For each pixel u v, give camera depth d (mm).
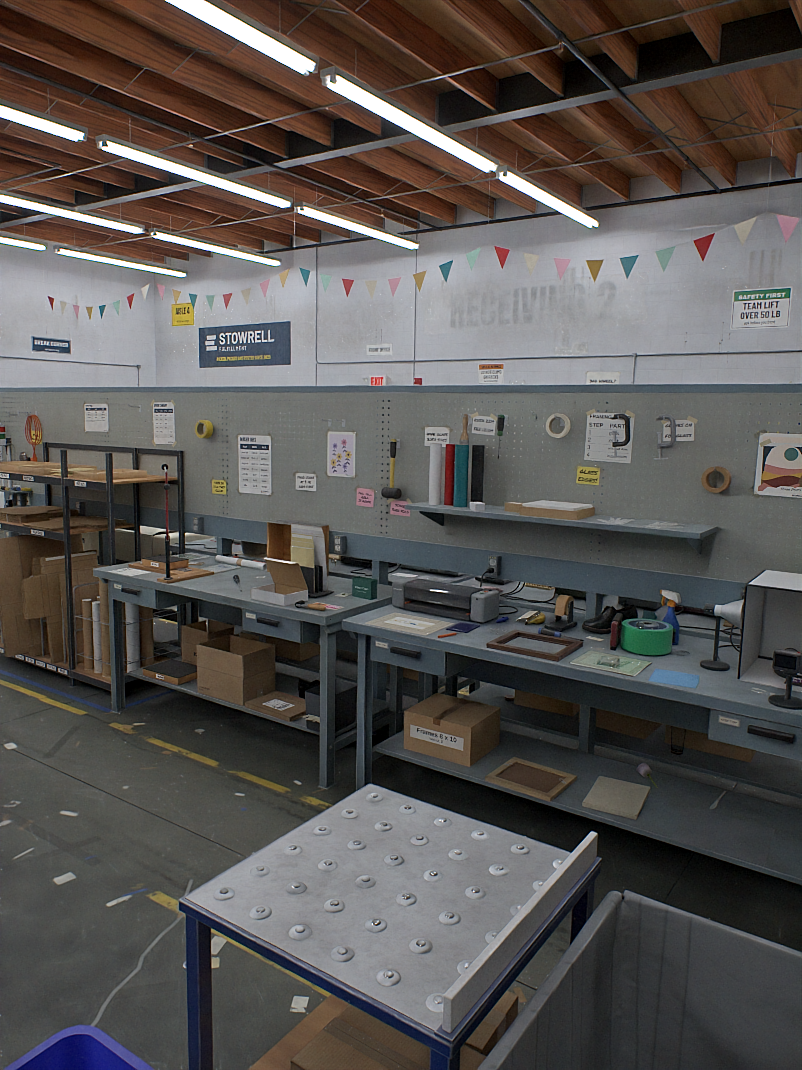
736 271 9100
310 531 4183
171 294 14513
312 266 12589
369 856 1931
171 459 5392
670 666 3094
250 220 11187
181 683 4714
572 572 3823
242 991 2570
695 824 3180
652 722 4089
